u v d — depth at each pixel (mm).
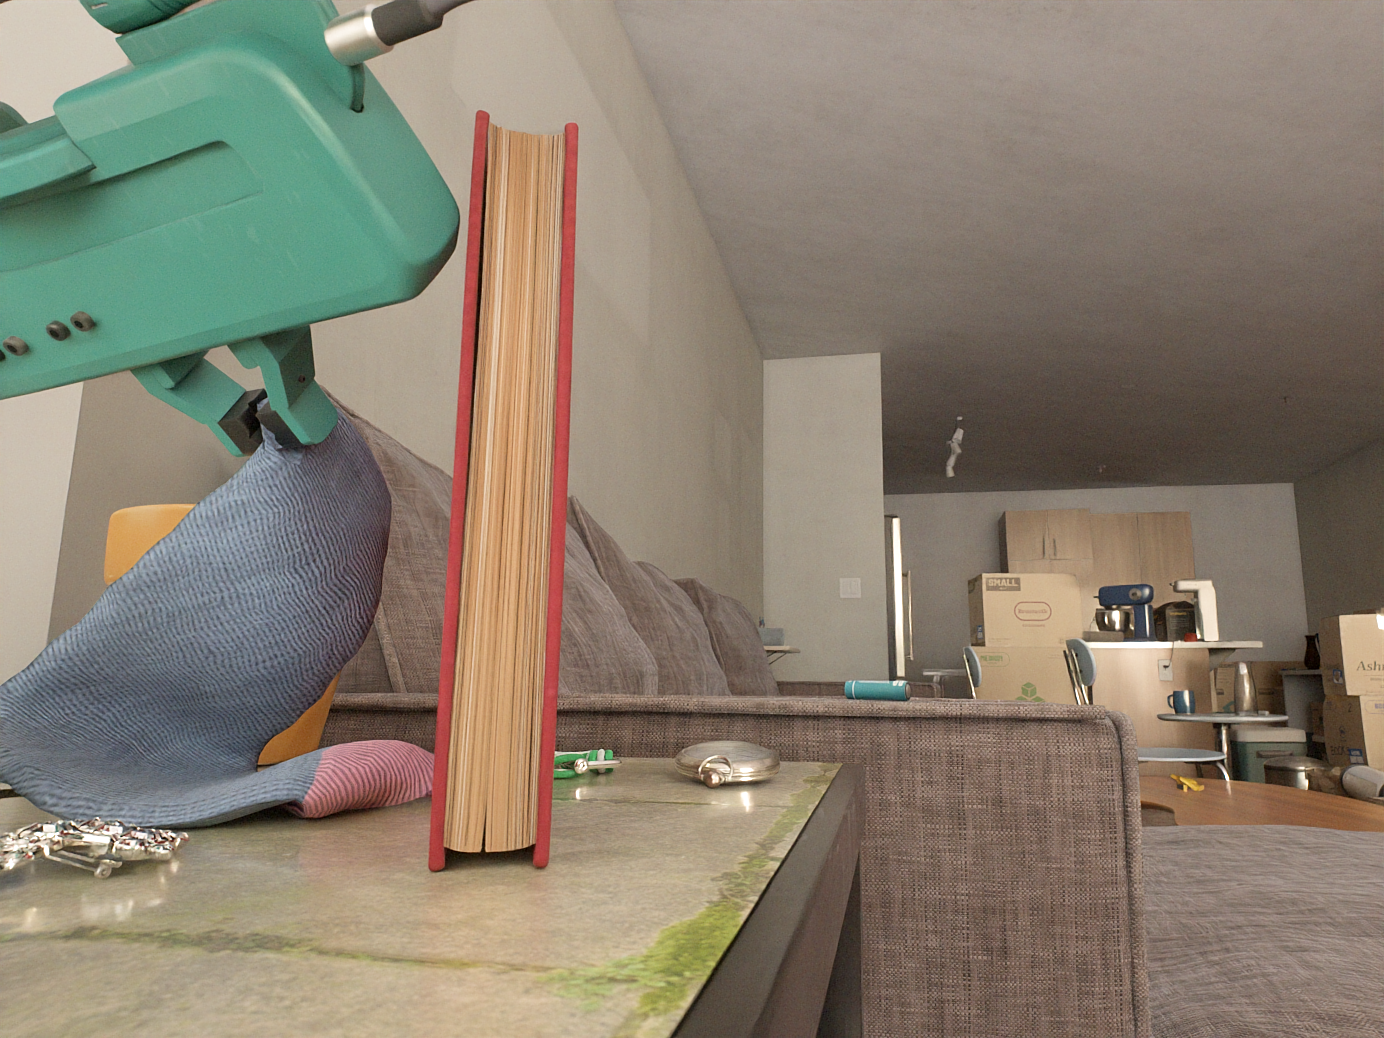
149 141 225
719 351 4030
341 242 237
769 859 242
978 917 568
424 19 206
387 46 213
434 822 221
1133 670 5087
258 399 315
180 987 137
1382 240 3885
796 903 200
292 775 285
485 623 235
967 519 9256
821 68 2842
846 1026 472
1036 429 6934
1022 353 5319
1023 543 8509
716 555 3832
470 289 247
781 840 270
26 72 534
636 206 2746
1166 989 658
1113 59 2765
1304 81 2858
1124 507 8981
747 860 240
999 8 2562
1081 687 2969
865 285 4409
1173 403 6249
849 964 478
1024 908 564
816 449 5284
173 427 945
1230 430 6902
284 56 213
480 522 239
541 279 255
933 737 596
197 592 312
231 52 207
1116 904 558
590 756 441
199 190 236
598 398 2331
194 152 228
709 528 3700
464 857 241
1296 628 8473
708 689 1814
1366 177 3402
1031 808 574
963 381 5824
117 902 187
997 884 570
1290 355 5281
